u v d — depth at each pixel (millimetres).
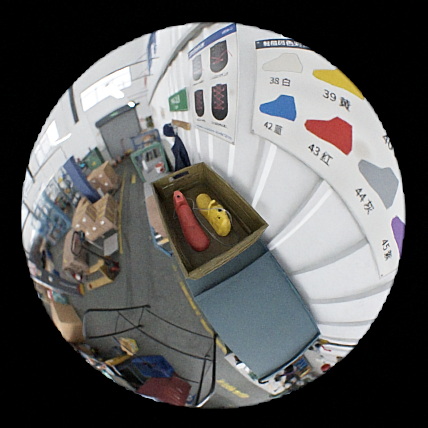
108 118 2352
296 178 251
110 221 1929
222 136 426
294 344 163
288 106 134
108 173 2531
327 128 91
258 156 344
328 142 108
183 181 585
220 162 598
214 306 332
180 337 1010
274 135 225
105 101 1547
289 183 282
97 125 2161
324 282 222
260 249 454
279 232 395
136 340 795
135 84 1841
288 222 337
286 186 298
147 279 1561
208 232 496
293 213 312
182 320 1204
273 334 231
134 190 2868
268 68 76
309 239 275
